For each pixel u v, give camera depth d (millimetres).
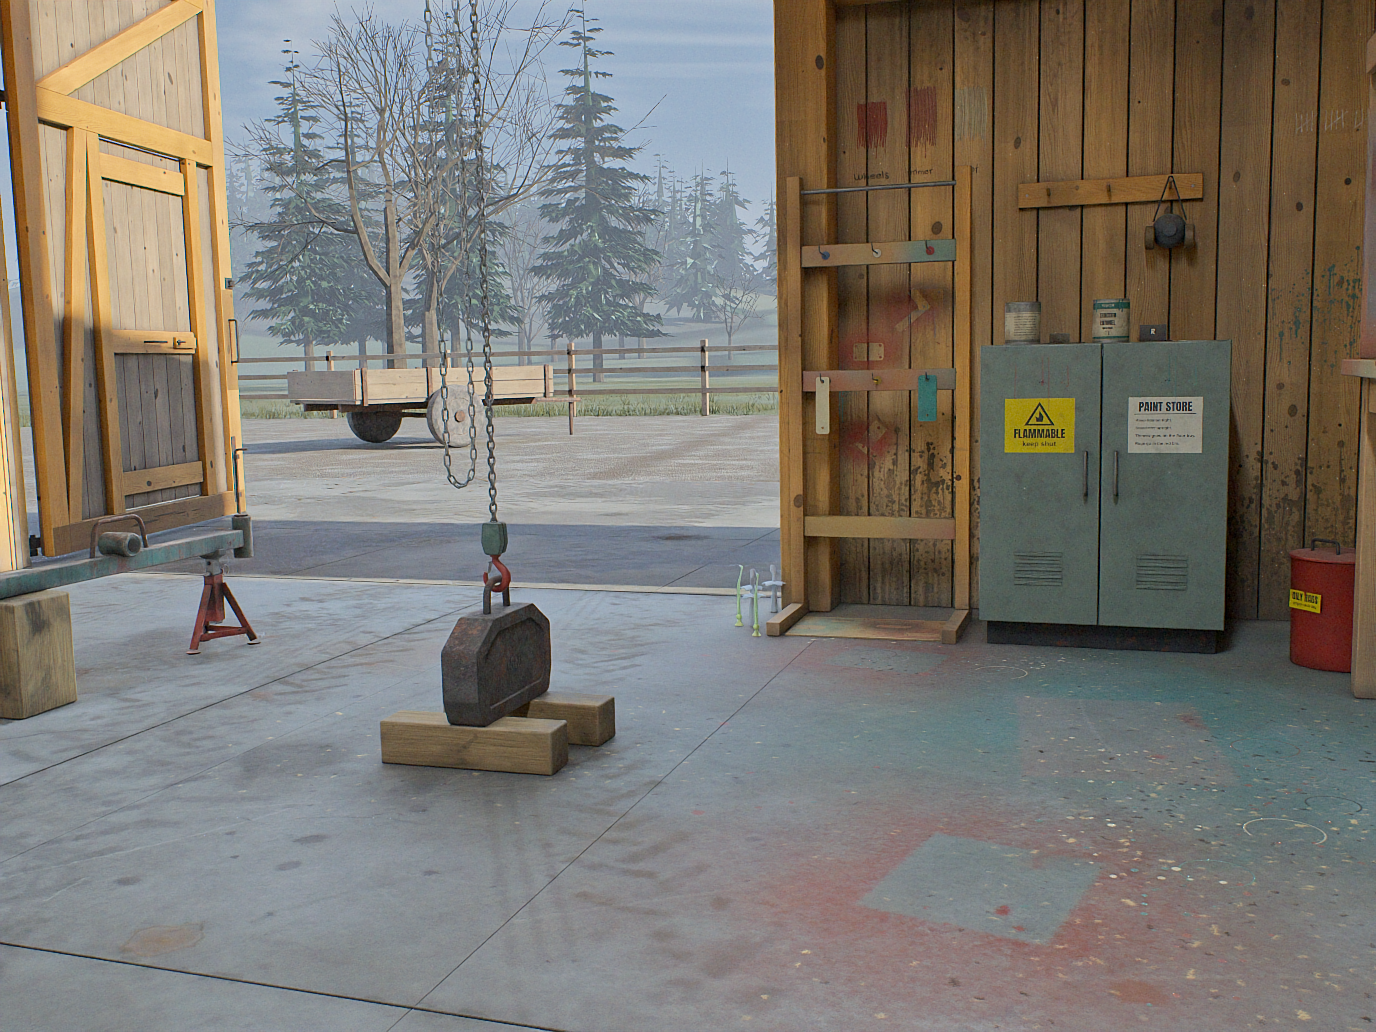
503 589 2978
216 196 7707
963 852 2338
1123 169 4269
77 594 5294
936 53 4413
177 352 7313
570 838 2449
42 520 6181
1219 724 3105
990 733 3071
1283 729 3053
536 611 3093
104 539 3802
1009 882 2201
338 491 9498
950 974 1878
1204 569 3747
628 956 1957
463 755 2875
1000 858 2307
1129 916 2058
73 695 3541
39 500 6170
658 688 3563
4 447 5926
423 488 9591
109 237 6721
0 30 5918
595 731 3024
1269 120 4114
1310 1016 1738
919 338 4544
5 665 3365
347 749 3054
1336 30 4026
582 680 3672
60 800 2731
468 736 2865
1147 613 3812
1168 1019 1738
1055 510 3861
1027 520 3890
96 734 3227
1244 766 2788
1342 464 4165
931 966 1904
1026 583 3909
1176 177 4199
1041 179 4353
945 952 1947
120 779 2864
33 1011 1827
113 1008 1830
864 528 4430
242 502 8005
